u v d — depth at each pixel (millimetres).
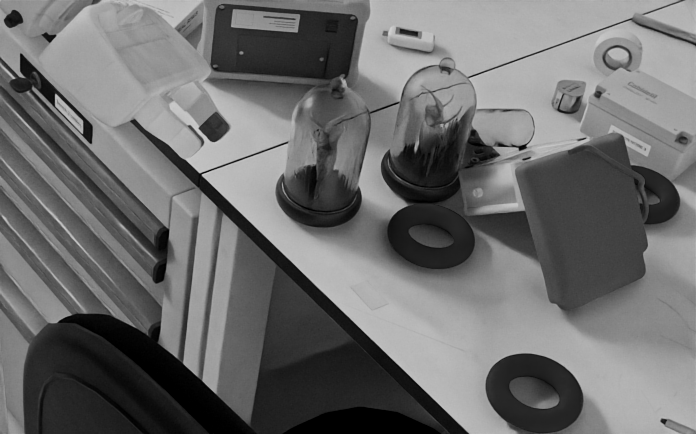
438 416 1160
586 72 1594
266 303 1490
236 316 1467
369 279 1261
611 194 1276
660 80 1606
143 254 1549
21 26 988
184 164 1358
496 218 1359
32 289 1924
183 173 1366
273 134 1408
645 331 1265
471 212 1333
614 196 1278
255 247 1414
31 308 1936
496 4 1683
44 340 1036
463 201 1342
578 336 1246
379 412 1598
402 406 2036
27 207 1842
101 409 1000
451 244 1292
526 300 1272
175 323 1557
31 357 1073
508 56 1595
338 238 1298
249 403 1592
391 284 1260
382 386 1956
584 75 1589
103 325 1006
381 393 1967
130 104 915
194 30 1534
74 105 1575
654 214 1376
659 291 1312
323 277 1253
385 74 1526
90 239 1695
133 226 1575
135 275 1657
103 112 914
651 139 1443
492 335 1229
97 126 1547
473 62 1573
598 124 1477
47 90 1614
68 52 915
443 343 1211
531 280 1295
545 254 1244
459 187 1366
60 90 1591
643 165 1464
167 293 1548
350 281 1255
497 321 1244
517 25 1652
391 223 1300
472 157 1427
